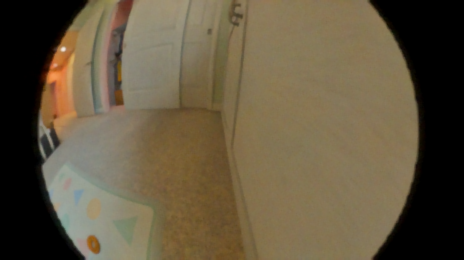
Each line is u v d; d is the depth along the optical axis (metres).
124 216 0.171
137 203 0.235
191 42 0.913
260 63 0.143
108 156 0.370
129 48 0.722
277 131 0.107
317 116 0.056
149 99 1.095
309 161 0.061
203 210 0.289
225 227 0.245
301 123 0.072
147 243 0.135
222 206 0.311
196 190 0.356
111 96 1.318
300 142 0.072
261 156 0.143
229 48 0.550
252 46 0.171
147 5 0.459
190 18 0.753
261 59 0.138
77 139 0.335
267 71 0.124
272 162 0.113
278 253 0.059
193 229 0.225
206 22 0.810
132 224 0.163
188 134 0.714
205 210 0.290
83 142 0.353
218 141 0.675
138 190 0.287
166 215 0.244
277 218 0.084
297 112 0.076
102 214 0.120
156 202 0.270
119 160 0.380
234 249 0.182
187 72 1.070
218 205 0.313
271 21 0.090
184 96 1.189
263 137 0.140
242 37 0.216
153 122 0.833
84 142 0.360
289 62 0.079
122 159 0.393
